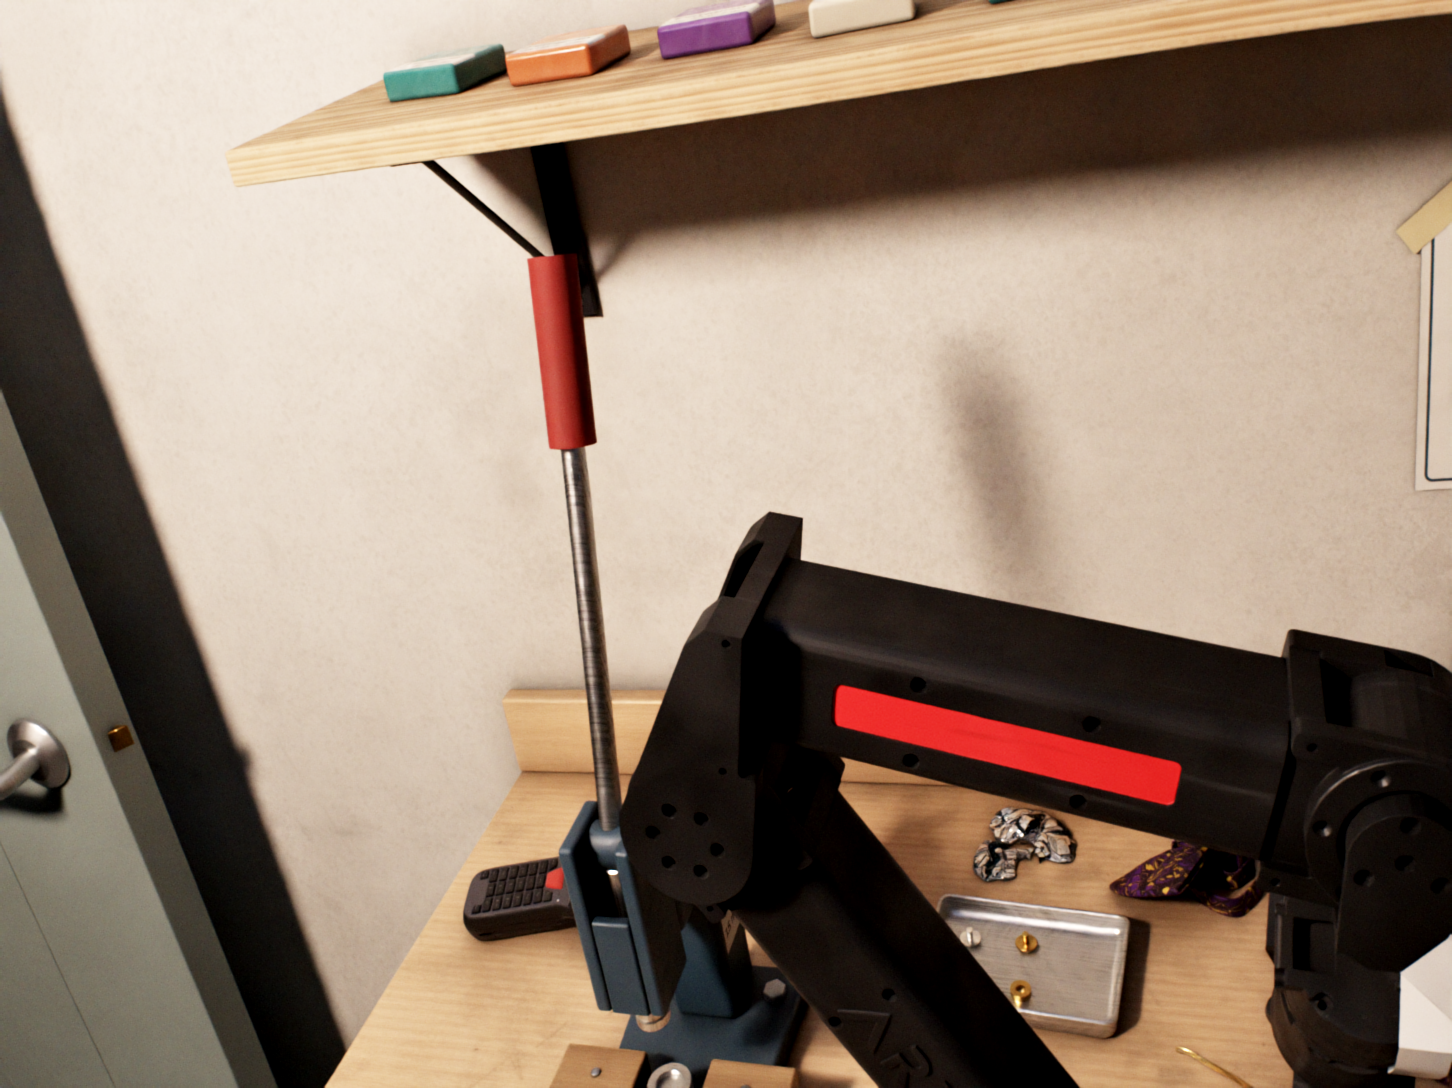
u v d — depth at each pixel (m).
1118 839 0.971
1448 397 0.837
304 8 0.957
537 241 0.981
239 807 1.352
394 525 1.136
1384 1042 0.456
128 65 1.020
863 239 0.907
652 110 0.683
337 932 1.392
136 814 1.187
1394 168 0.793
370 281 1.039
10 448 1.067
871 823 1.037
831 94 0.653
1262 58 0.790
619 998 0.755
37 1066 1.406
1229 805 0.447
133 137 1.047
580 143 0.938
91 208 1.088
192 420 1.152
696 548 1.055
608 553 1.083
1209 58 0.798
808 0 0.839
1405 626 0.911
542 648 1.147
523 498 1.084
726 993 0.858
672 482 1.035
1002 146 0.854
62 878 1.243
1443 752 0.419
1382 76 0.774
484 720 1.203
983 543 0.978
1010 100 0.841
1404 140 0.785
